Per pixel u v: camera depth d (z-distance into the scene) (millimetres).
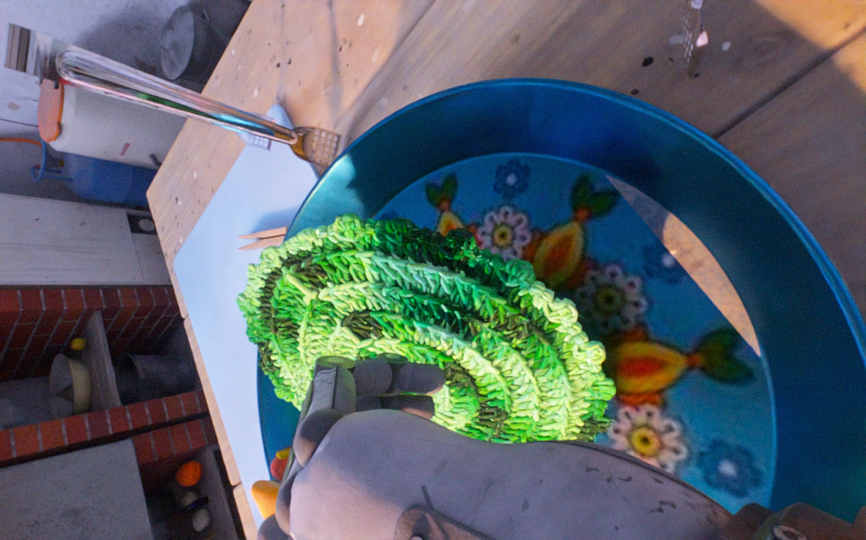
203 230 439
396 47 302
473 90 216
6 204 1813
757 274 167
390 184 283
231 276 407
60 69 206
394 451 82
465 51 266
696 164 167
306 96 355
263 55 392
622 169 205
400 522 73
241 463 390
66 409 1901
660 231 200
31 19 1606
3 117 1840
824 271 138
